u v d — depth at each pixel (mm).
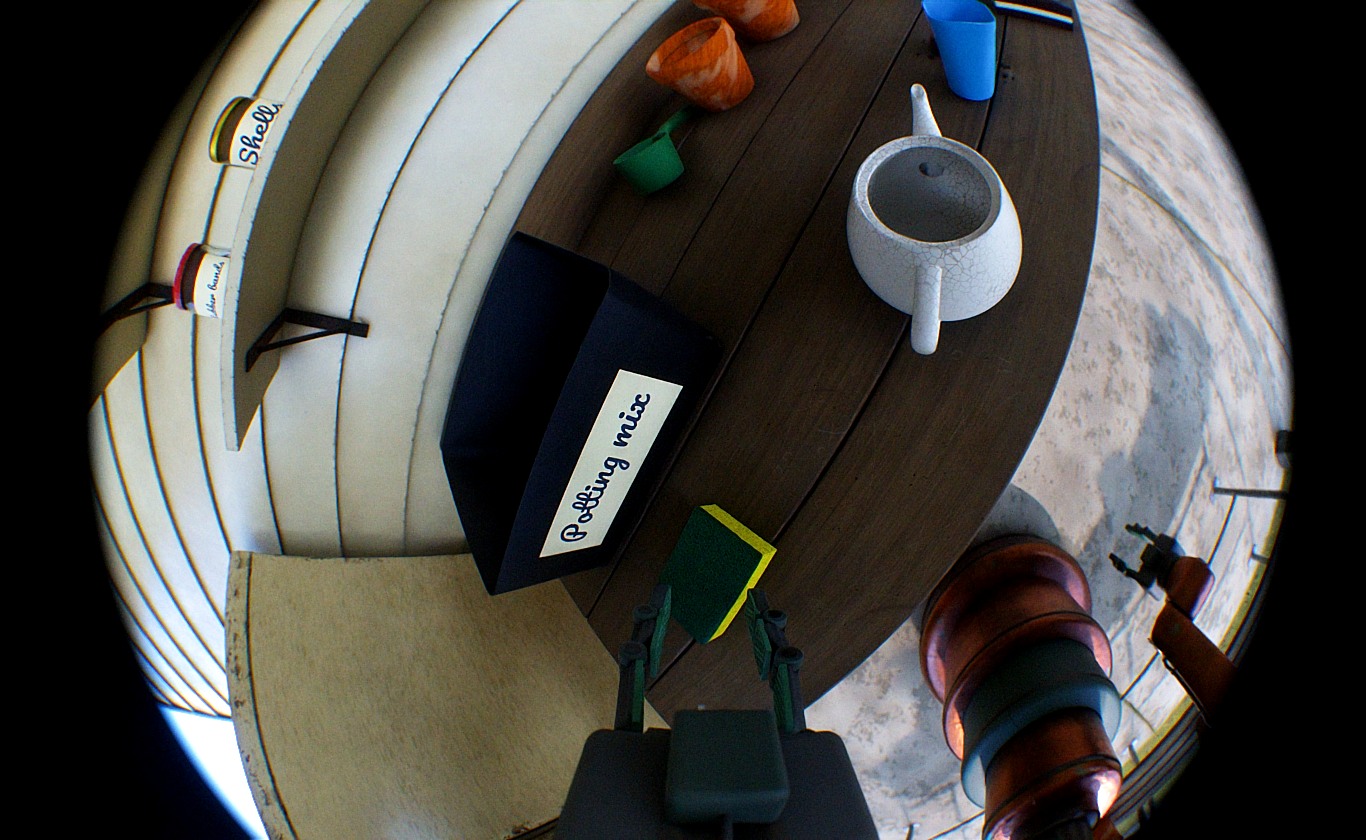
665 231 384
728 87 308
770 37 309
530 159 401
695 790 54
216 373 164
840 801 56
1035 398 159
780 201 294
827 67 264
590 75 363
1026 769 131
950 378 199
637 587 349
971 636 474
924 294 152
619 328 213
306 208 192
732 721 80
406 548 575
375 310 359
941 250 140
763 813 51
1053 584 435
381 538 511
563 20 268
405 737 235
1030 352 162
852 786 61
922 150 160
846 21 243
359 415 403
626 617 354
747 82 312
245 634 134
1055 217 139
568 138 389
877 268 184
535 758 328
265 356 197
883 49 218
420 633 403
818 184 271
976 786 202
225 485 206
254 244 103
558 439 226
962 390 194
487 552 304
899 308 198
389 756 191
